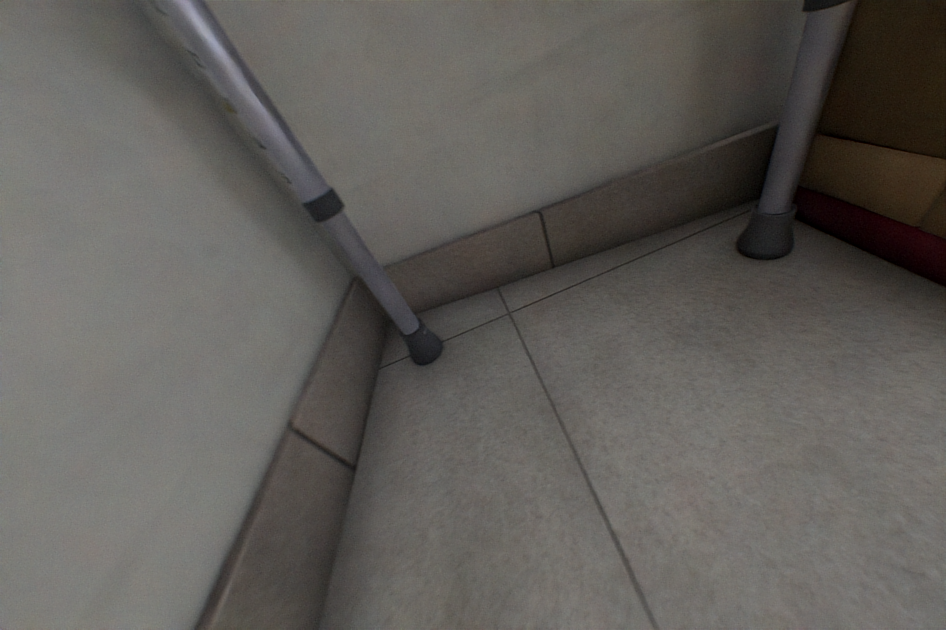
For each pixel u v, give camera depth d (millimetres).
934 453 164
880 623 133
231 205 256
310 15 242
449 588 195
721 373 232
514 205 353
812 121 223
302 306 299
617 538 184
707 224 356
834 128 254
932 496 154
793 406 201
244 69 188
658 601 160
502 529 208
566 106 294
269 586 182
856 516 158
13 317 131
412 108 286
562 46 265
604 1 249
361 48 257
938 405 177
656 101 296
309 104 279
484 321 371
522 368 300
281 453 219
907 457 166
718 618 150
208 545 170
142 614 139
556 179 337
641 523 185
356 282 388
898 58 205
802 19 264
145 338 172
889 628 132
